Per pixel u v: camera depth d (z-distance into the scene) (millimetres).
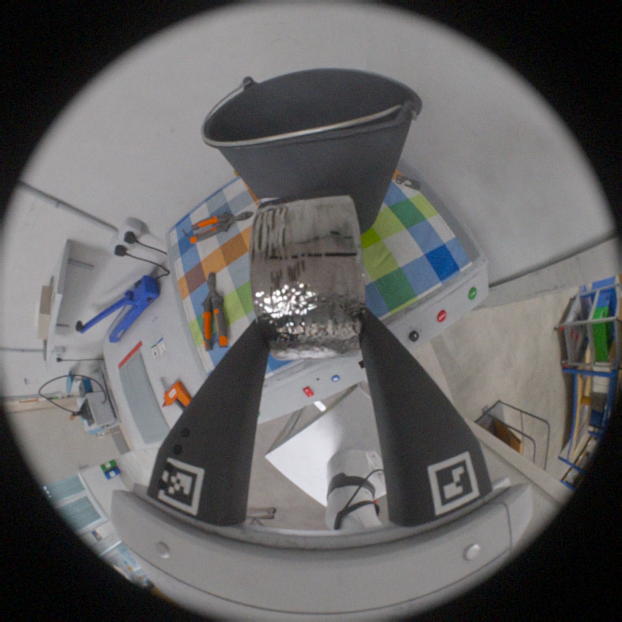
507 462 422
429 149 327
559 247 127
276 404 418
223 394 71
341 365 388
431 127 260
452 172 316
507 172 167
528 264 232
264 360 103
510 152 128
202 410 64
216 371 82
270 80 151
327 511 255
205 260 431
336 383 408
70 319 437
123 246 414
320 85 171
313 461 460
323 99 204
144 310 635
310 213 88
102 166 181
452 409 55
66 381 644
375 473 362
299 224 87
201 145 333
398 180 360
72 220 209
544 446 652
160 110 169
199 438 54
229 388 74
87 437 1058
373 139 121
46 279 220
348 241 84
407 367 75
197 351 409
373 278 353
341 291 87
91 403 521
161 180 355
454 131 214
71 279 334
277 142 115
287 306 91
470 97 104
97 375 647
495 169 191
